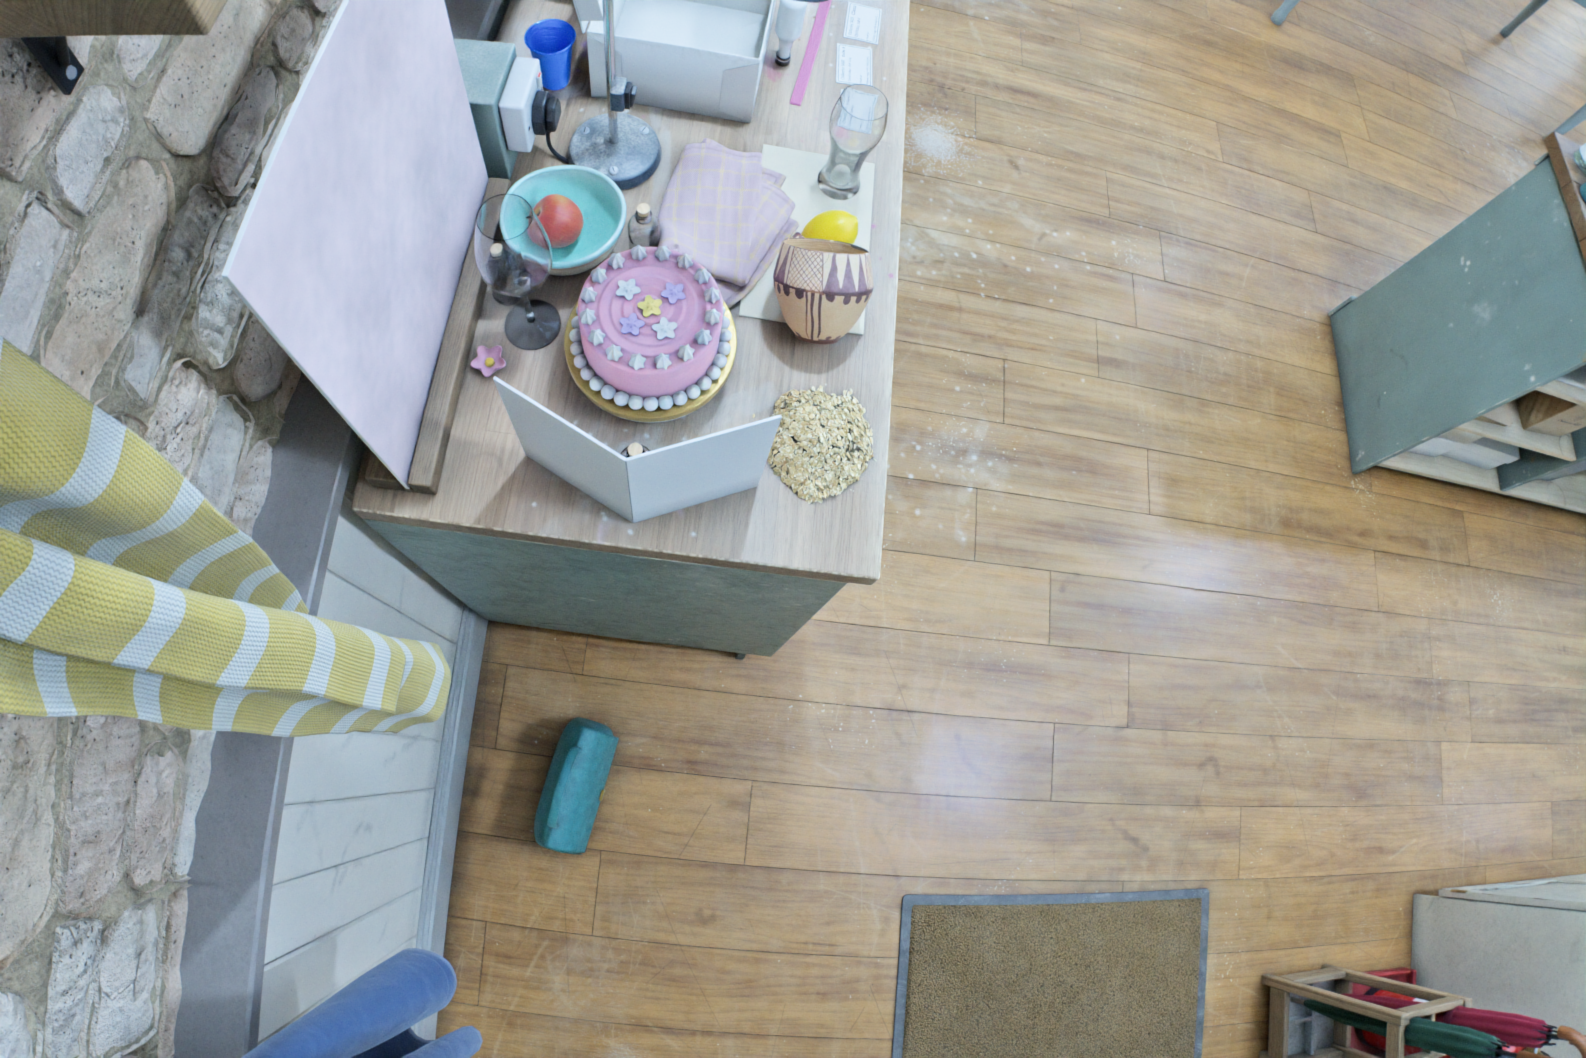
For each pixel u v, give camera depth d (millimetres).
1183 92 2554
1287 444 2221
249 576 679
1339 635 2085
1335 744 1997
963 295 2172
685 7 1182
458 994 1550
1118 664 1963
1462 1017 1347
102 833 585
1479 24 3152
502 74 929
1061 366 2161
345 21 558
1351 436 2250
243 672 562
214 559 610
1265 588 2084
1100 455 2107
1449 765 2037
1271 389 2263
